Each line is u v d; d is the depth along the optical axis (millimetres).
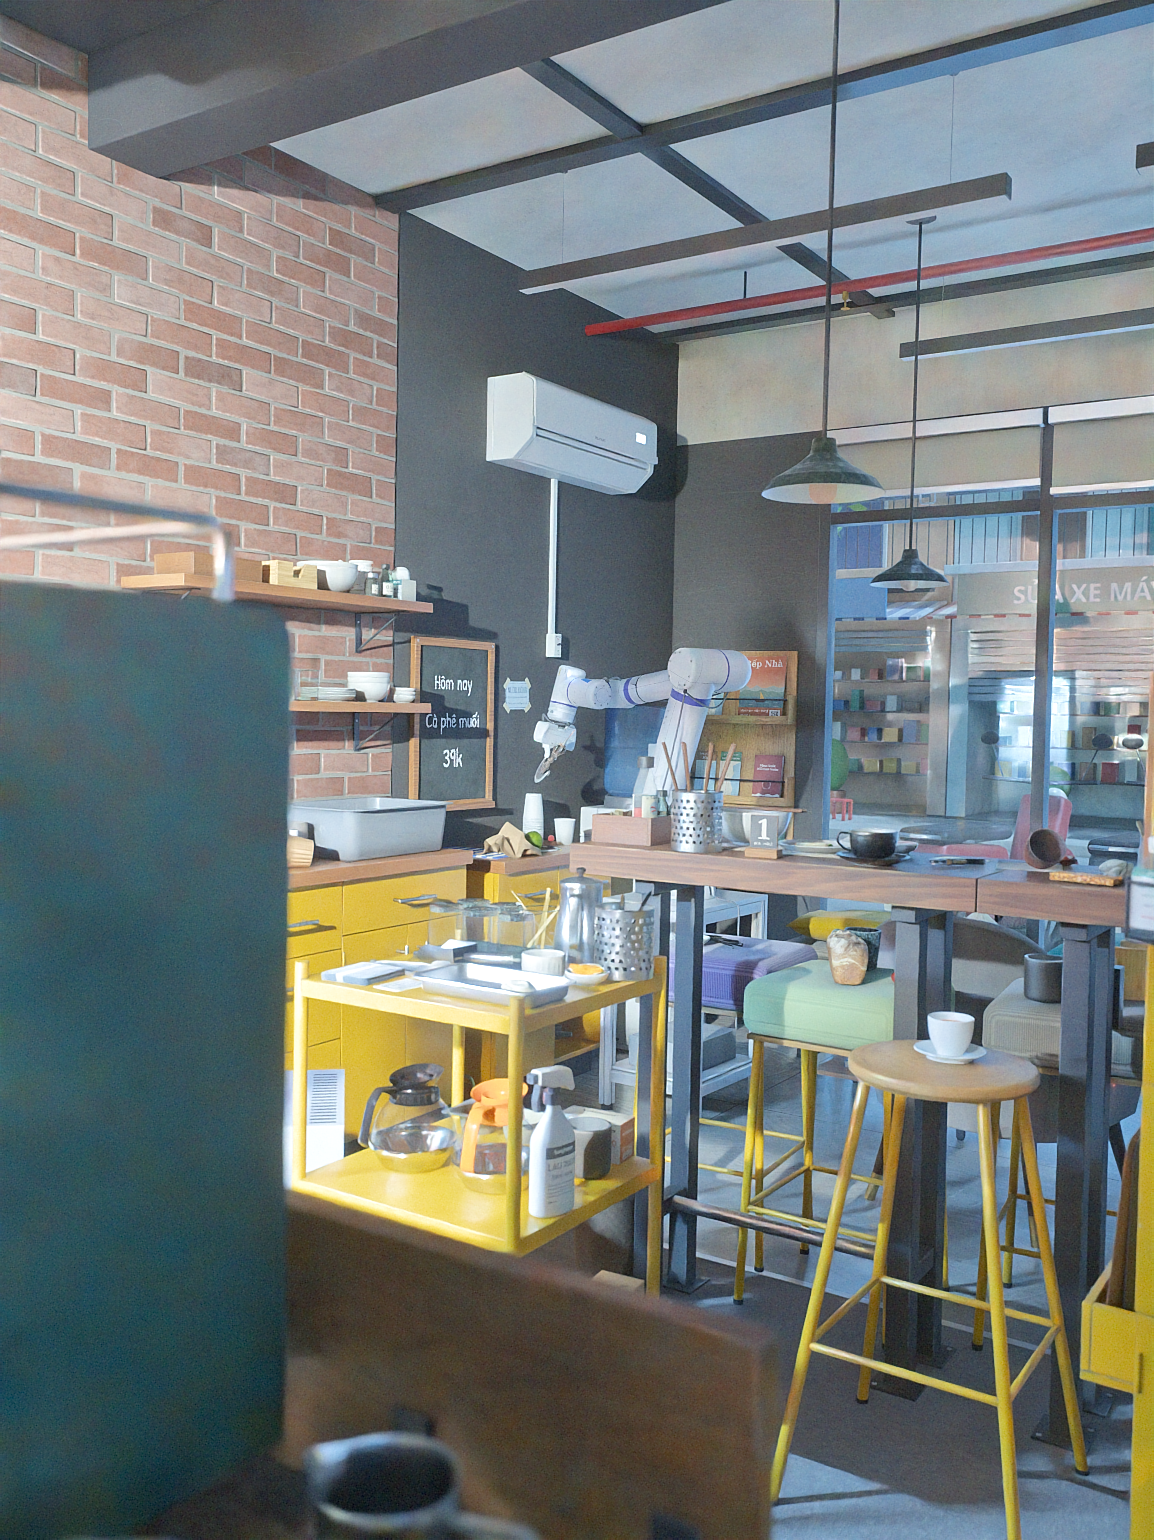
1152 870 1543
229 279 3856
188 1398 616
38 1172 546
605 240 4712
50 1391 555
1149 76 3451
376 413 4390
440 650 4686
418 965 2478
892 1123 2494
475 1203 2293
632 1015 5262
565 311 5269
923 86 3523
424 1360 694
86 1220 566
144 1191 591
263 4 3085
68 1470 564
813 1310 2287
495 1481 670
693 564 6007
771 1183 3848
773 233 3686
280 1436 666
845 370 5590
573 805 5449
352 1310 722
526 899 4502
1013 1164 3152
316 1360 738
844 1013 2889
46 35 3346
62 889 550
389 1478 596
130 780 576
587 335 5403
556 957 2403
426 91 3081
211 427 3821
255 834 637
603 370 5513
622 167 4079
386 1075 3939
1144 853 1635
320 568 3930
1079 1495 2339
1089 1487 2364
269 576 3753
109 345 3528
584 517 5436
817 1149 4157
